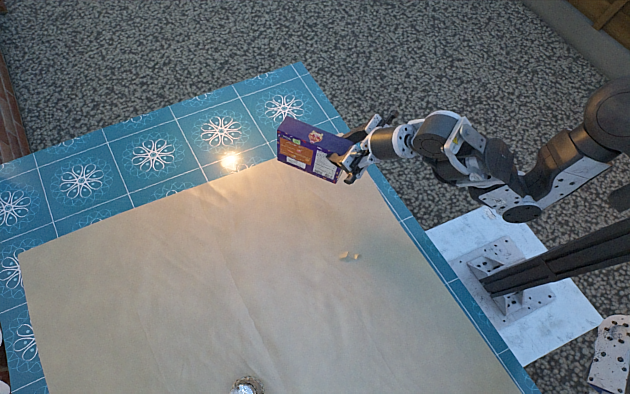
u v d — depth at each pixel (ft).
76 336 2.559
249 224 2.883
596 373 1.820
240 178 3.047
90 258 2.783
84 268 2.753
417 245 2.809
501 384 2.421
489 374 2.447
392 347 2.519
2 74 6.352
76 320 2.603
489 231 3.786
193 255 2.786
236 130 3.241
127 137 3.216
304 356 2.501
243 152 3.151
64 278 2.723
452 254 3.691
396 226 2.869
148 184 3.032
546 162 1.915
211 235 2.849
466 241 3.745
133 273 2.735
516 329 3.402
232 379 2.448
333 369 2.468
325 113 3.310
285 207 2.938
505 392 2.401
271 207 2.940
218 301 2.648
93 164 3.111
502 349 2.511
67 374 2.462
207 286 2.692
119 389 2.424
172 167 3.095
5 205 2.965
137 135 3.224
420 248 2.800
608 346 1.838
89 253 2.799
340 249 2.796
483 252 3.665
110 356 2.507
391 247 2.801
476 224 3.817
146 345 2.535
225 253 2.790
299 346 2.526
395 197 2.972
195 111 3.324
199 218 2.904
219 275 2.721
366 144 2.013
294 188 3.005
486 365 2.469
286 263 2.756
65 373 2.464
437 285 2.686
